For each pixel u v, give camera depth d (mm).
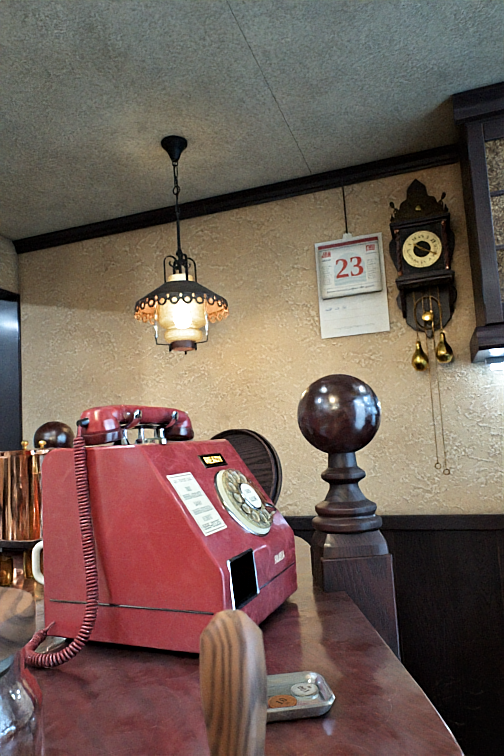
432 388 1987
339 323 2114
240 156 1995
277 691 437
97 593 555
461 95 1684
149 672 500
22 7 1268
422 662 1923
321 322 2139
